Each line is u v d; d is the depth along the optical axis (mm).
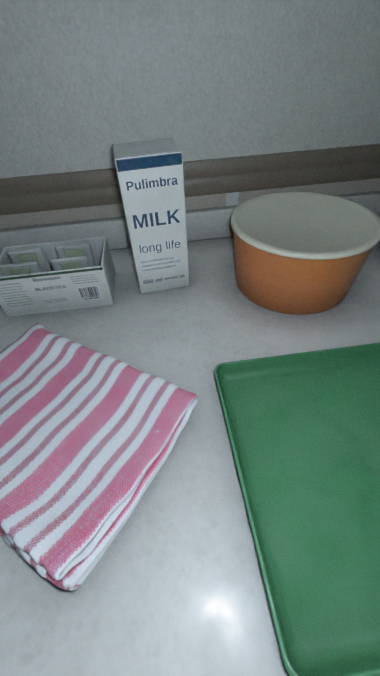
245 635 184
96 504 220
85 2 333
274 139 450
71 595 201
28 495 232
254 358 336
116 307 411
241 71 391
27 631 190
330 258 312
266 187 492
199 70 385
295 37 375
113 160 443
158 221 362
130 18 346
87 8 336
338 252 312
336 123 446
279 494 235
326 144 464
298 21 365
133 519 231
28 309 402
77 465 249
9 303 392
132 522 229
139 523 229
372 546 209
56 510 222
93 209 487
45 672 177
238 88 403
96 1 334
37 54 357
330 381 307
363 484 238
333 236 339
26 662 180
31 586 205
